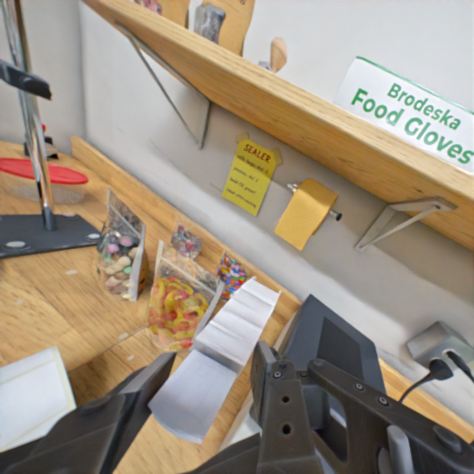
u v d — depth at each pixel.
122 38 0.400
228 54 0.155
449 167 0.124
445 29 0.224
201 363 0.067
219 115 0.368
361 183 0.274
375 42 0.251
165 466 0.160
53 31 0.410
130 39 0.227
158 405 0.054
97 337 0.211
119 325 0.232
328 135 0.166
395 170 0.152
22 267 0.231
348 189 0.318
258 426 0.162
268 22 0.290
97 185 0.472
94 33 0.424
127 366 0.203
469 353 0.284
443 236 0.287
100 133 0.519
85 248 0.300
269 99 0.166
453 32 0.222
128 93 0.438
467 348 0.283
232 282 0.326
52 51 0.423
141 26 0.182
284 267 0.417
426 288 0.318
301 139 0.235
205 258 0.448
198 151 0.412
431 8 0.223
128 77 0.425
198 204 0.459
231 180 0.396
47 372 0.127
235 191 0.401
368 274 0.349
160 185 0.490
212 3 0.200
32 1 0.372
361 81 0.149
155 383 0.057
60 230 0.294
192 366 0.065
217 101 0.326
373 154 0.147
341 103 0.159
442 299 0.314
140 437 0.166
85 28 0.429
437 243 0.293
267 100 0.172
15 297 0.203
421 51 0.237
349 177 0.284
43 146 0.233
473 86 0.229
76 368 0.183
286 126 0.218
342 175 0.301
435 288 0.313
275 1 0.279
